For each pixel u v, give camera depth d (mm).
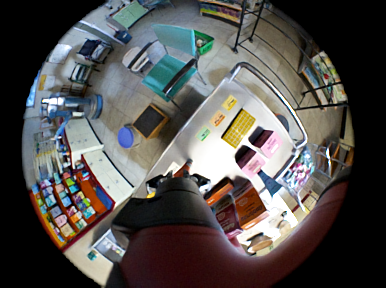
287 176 624
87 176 1104
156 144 1424
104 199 1105
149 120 1152
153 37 1066
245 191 319
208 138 361
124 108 1449
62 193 560
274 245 745
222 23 751
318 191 780
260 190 346
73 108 1741
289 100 853
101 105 1541
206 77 1094
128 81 1341
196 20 821
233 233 212
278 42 566
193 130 368
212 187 395
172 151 402
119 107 1472
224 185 344
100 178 1250
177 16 832
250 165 270
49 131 776
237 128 315
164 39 467
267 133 265
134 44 1161
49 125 798
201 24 842
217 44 926
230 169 364
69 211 485
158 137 1396
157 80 789
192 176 230
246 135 327
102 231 803
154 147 1442
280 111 938
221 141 353
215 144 360
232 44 871
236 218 252
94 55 1183
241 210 258
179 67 723
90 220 779
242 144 337
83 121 1572
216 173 379
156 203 80
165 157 415
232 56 935
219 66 1019
